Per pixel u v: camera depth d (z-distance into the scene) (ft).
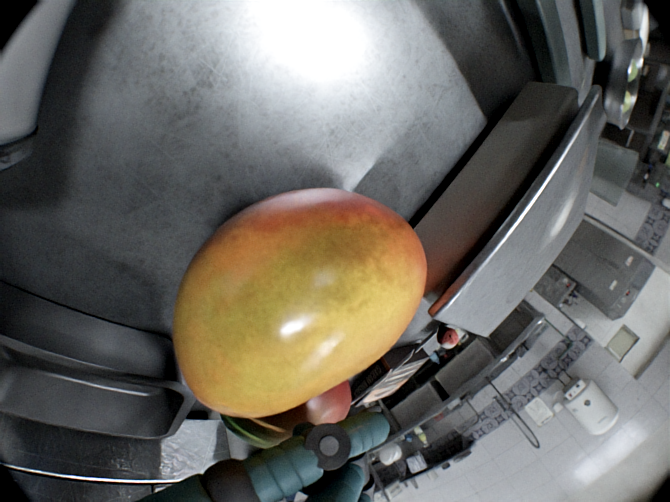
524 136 0.367
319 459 0.184
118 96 0.182
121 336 0.337
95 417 0.345
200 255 0.181
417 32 0.278
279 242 0.174
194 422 0.613
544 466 4.293
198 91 0.231
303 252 0.175
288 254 0.170
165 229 0.318
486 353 6.197
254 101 0.272
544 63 0.350
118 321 0.359
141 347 0.355
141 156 0.242
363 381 0.983
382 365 0.892
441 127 0.416
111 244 0.282
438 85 0.355
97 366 0.238
